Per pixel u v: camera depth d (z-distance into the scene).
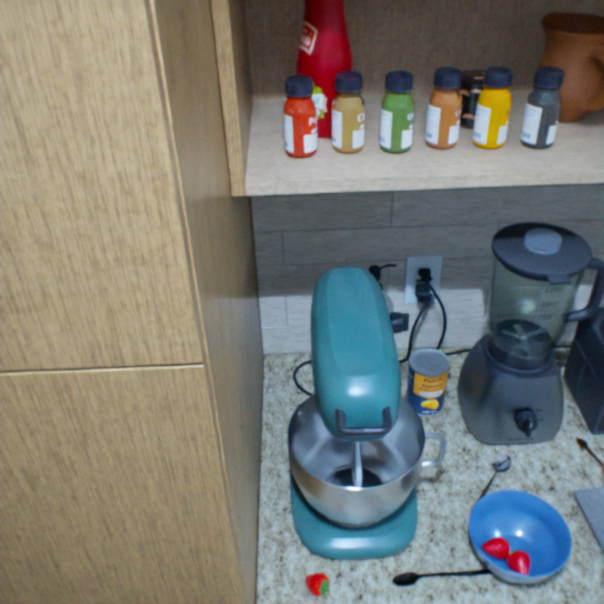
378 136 0.964
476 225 1.252
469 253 1.290
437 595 0.986
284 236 1.251
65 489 0.679
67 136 0.454
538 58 1.060
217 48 0.752
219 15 0.731
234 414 0.806
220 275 0.721
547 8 1.015
